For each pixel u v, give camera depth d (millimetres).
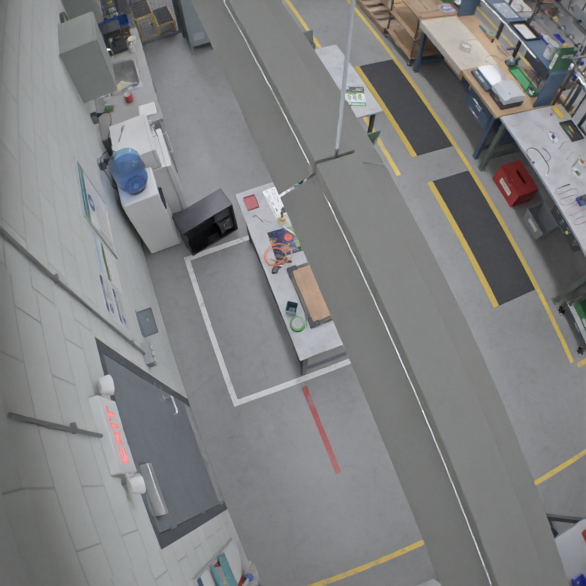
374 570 3750
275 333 4517
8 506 1049
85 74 3435
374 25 5986
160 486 2342
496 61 4656
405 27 5306
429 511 963
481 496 892
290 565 3784
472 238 4821
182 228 4325
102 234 3133
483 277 4671
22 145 1940
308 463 4106
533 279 4657
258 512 3957
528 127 4263
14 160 1793
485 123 4665
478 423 945
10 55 1979
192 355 4452
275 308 4600
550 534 937
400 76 5611
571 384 4276
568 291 4272
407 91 5518
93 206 3106
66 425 1525
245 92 1360
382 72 5632
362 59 5729
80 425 1651
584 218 3908
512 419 4185
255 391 4334
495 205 4969
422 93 5523
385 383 1057
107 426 1805
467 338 1103
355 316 1112
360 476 4056
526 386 4289
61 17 3496
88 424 1735
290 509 3965
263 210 3996
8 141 1762
